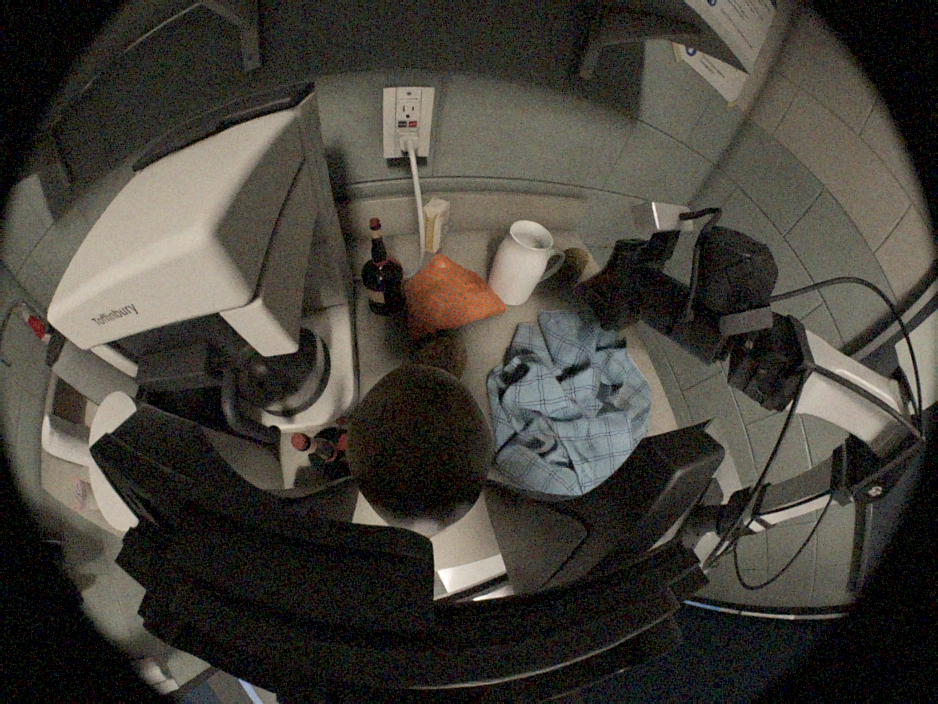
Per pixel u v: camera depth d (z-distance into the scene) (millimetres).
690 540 280
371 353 383
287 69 193
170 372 97
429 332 379
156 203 65
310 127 171
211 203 67
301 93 137
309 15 134
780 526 266
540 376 344
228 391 164
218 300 86
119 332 65
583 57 251
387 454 91
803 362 89
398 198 440
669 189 559
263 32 125
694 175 511
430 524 95
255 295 105
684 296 190
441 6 174
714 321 163
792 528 219
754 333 130
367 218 457
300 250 170
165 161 91
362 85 259
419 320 381
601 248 755
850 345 168
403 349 394
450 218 513
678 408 781
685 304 175
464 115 345
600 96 327
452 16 191
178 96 125
